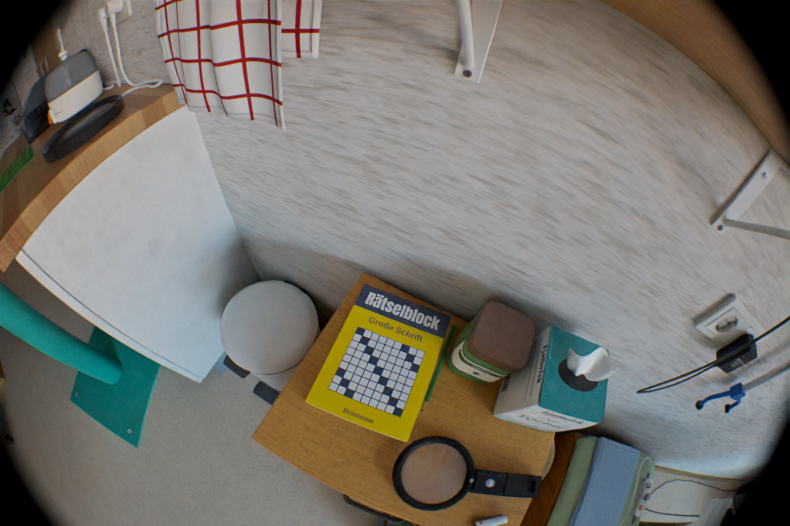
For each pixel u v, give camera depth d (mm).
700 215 162
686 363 286
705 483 591
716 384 265
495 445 354
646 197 192
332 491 713
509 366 319
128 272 399
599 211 233
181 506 566
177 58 214
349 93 265
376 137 297
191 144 422
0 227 136
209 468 679
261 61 193
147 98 311
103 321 365
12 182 187
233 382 867
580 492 472
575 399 281
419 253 418
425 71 215
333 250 524
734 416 269
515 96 197
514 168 251
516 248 324
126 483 540
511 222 301
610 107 159
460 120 240
